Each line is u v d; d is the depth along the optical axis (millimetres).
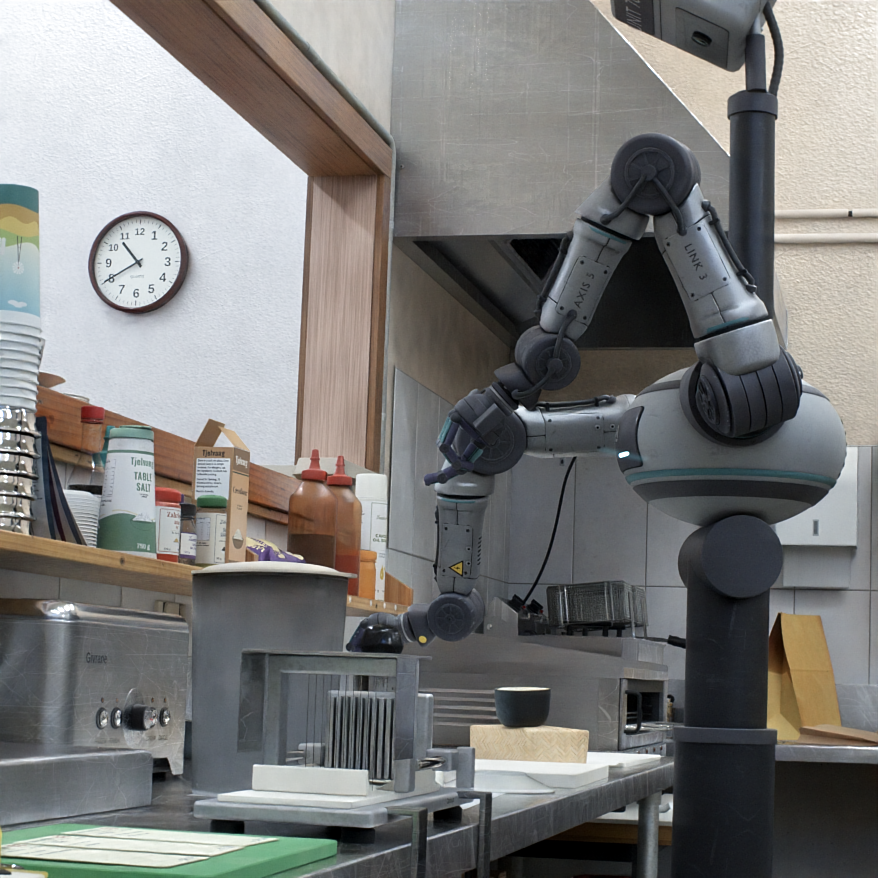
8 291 2158
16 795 1525
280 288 5909
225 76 3525
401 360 4421
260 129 3881
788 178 5598
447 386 4875
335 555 3457
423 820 1552
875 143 5553
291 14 3595
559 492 5630
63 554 2150
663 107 4167
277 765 1601
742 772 2063
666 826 3674
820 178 5577
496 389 2022
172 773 2444
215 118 6029
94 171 6101
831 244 5547
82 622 2049
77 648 2036
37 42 6205
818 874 5337
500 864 5541
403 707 1616
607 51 4210
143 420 5957
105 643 2111
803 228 5571
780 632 5140
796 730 5036
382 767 1756
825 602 5420
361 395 4138
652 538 5553
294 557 3115
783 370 1939
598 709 3880
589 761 3114
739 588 2070
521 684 3921
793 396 1944
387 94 4280
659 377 5612
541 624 5359
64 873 1147
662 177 1944
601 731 3873
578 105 4210
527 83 4243
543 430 2298
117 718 2133
